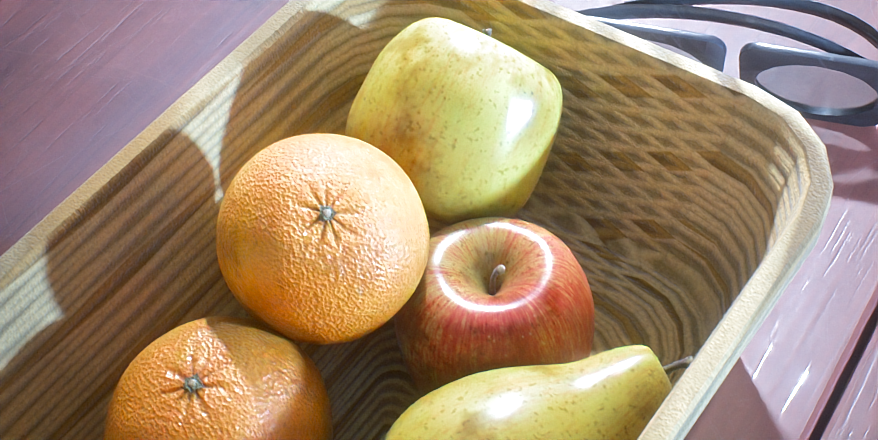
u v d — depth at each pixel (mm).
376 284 567
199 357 562
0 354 574
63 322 595
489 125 620
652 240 679
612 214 685
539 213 701
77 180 725
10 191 721
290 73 669
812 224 585
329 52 685
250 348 566
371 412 630
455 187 620
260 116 659
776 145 625
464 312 588
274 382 561
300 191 565
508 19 676
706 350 546
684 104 647
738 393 643
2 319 572
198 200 639
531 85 631
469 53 626
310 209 564
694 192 660
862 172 726
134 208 613
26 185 723
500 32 681
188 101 631
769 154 629
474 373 590
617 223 686
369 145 593
